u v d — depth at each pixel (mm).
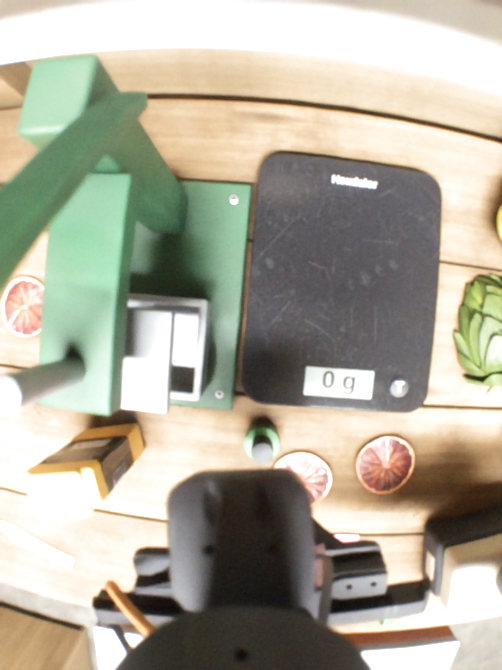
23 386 132
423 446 382
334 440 381
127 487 382
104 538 384
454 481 383
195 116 370
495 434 382
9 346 377
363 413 380
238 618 90
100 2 216
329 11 223
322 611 132
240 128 371
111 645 399
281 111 370
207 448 381
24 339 377
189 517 124
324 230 357
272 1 219
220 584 119
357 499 384
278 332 360
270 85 410
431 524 376
